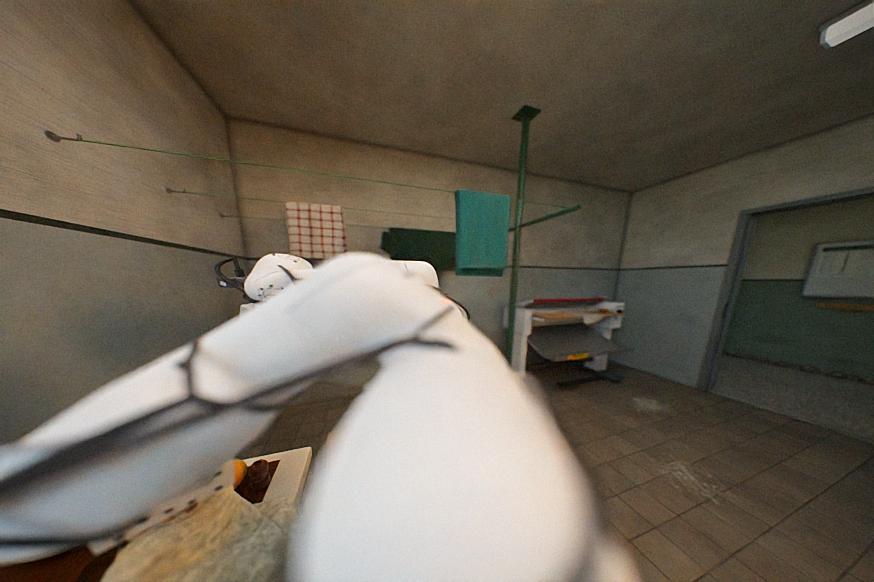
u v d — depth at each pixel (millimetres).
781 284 2669
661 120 1405
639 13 844
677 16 853
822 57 1006
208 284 1148
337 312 121
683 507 1011
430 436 55
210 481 222
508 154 1792
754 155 1746
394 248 1601
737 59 1017
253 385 134
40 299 543
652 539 885
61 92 606
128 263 756
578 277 2527
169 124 960
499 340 2344
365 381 1974
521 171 1405
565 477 56
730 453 1330
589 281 2591
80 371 612
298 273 310
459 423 59
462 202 926
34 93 554
